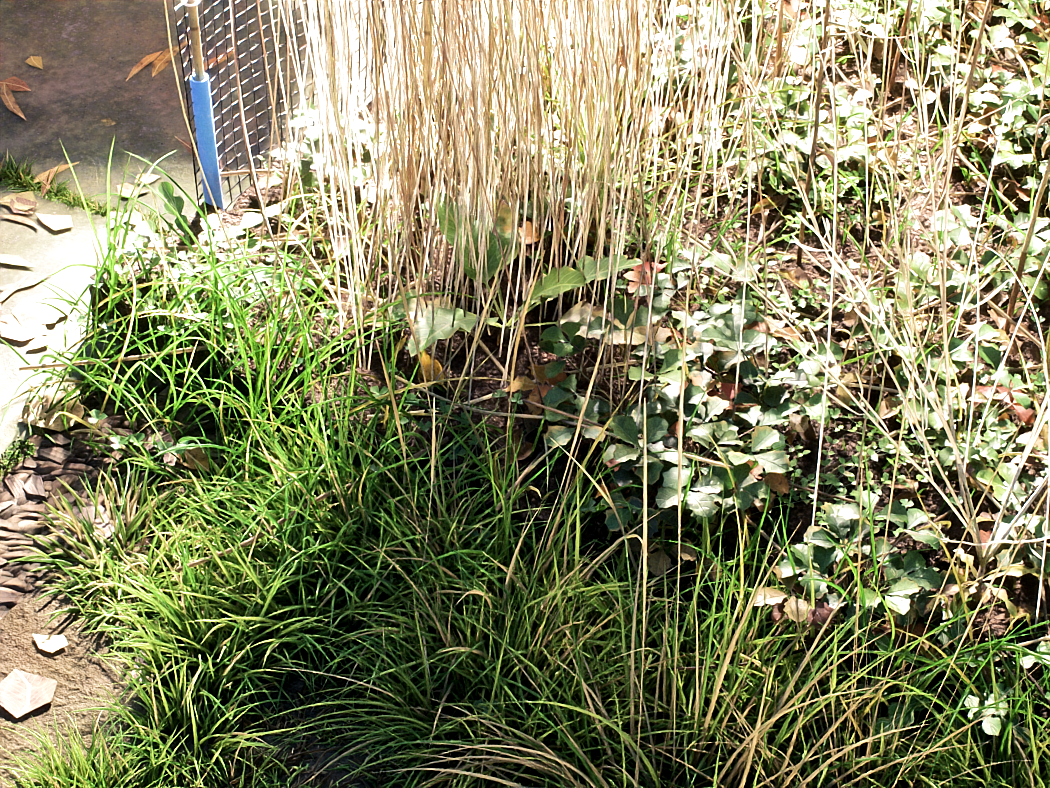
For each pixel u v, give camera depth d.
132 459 2.847
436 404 2.834
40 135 3.290
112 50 3.442
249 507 2.756
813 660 2.551
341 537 2.684
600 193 3.015
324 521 2.644
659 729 2.518
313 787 2.509
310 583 2.682
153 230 2.995
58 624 2.656
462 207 2.805
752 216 3.127
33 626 2.652
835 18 3.455
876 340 2.621
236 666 2.575
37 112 3.328
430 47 2.681
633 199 3.108
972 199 3.181
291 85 3.397
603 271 2.830
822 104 3.256
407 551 2.643
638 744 2.369
